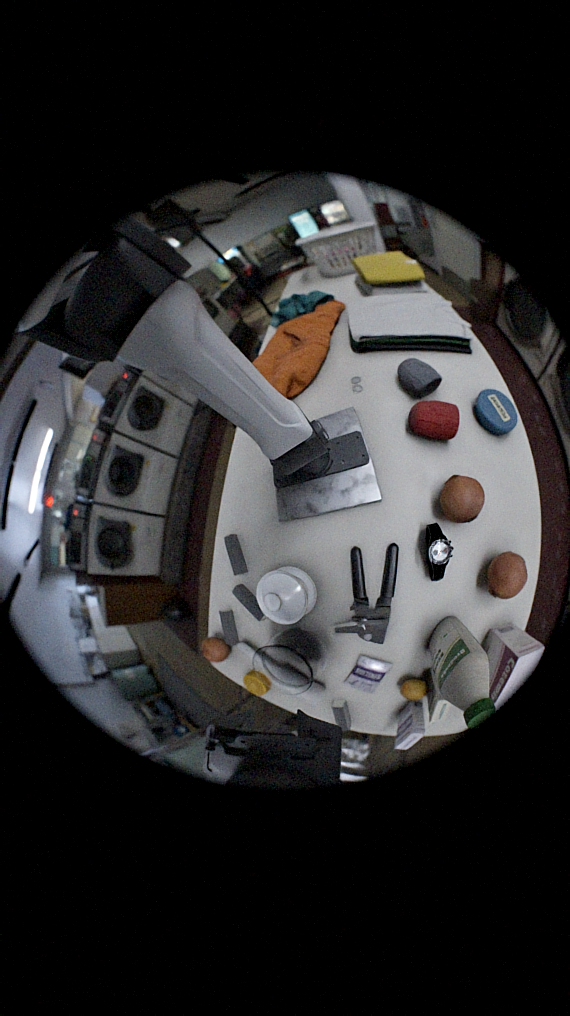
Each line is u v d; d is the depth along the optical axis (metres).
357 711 0.167
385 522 0.285
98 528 1.062
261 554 0.385
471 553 0.193
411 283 0.312
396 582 0.246
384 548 0.274
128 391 1.308
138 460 1.474
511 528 0.157
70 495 4.493
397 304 0.325
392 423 0.320
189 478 1.933
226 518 0.463
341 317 0.475
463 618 0.162
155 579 1.671
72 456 4.530
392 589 0.234
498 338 0.668
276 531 0.382
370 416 0.347
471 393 0.239
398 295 0.327
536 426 0.494
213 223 1.517
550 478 0.396
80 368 1.110
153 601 1.478
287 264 2.423
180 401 1.888
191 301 0.067
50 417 2.101
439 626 0.175
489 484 0.199
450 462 0.248
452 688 0.060
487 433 0.213
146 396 1.477
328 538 0.327
